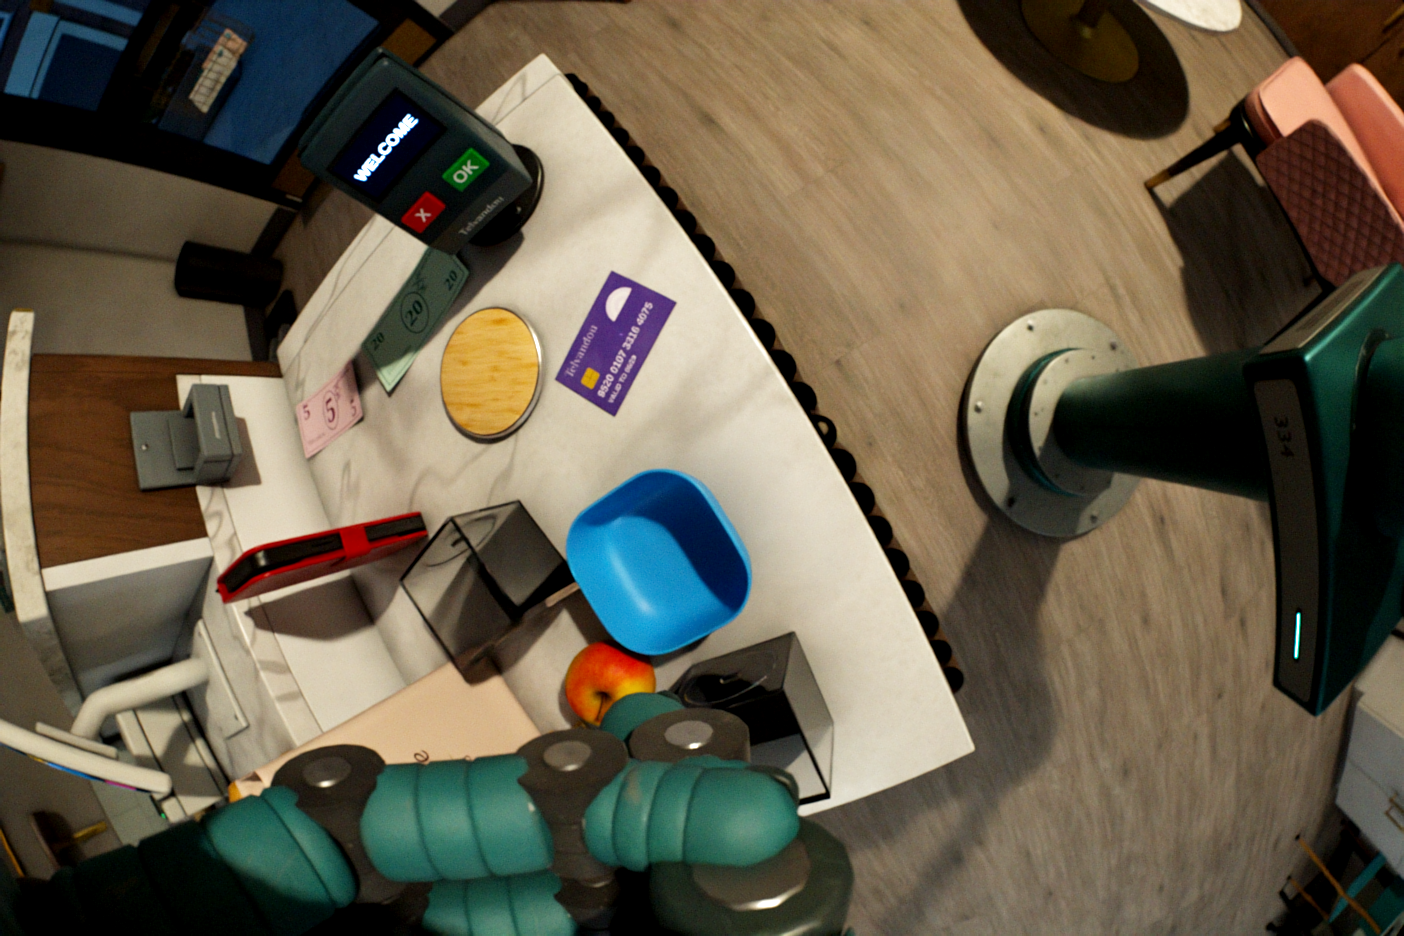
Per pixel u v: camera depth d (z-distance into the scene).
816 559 0.287
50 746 0.110
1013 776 0.879
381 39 1.109
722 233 1.032
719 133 1.010
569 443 0.335
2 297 0.476
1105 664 0.797
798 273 0.988
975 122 0.810
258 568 0.231
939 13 0.781
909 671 0.272
